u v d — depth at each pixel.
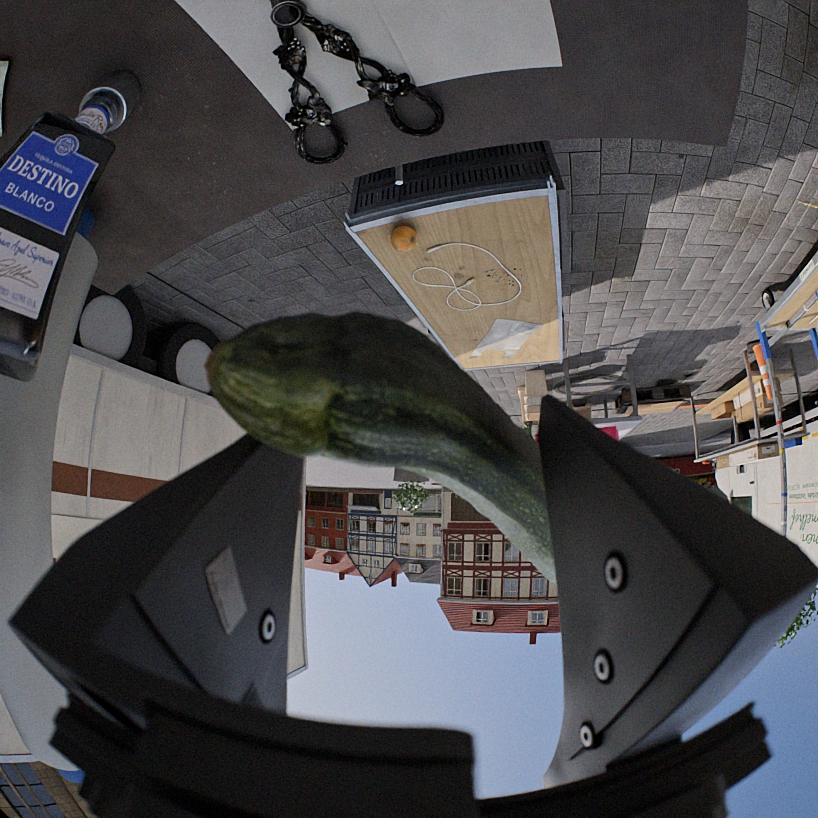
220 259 1.542
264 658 0.062
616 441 0.068
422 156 0.218
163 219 0.250
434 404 0.076
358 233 0.968
